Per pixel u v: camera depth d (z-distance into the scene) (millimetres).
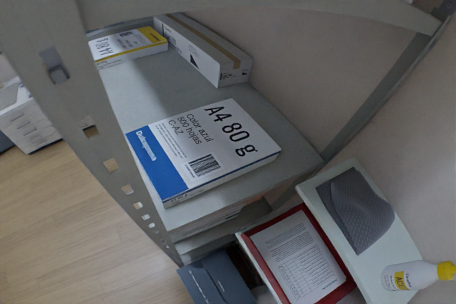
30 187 2038
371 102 346
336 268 628
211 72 627
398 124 319
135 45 688
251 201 948
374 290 333
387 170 389
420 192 328
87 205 1980
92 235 1865
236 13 527
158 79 669
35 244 1795
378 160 401
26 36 58
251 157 481
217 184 500
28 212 1923
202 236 912
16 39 56
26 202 1966
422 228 345
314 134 553
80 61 82
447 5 113
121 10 70
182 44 678
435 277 228
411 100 269
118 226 1910
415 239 369
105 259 1784
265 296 1242
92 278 1709
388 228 372
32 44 62
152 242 1864
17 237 1809
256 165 511
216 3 83
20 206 1944
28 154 2214
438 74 199
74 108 105
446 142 241
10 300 1548
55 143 2279
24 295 1586
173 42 728
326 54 379
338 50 347
